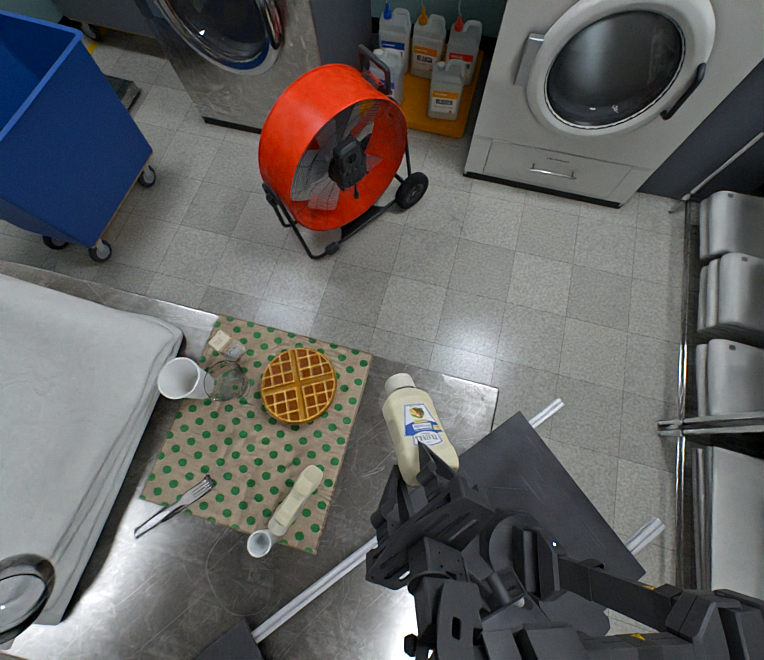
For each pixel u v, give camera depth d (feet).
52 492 2.428
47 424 2.682
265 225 6.743
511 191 6.873
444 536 1.141
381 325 6.120
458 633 0.973
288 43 5.440
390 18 6.884
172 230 6.748
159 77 7.897
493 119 5.692
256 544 2.506
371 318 6.160
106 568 2.572
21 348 2.843
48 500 2.414
